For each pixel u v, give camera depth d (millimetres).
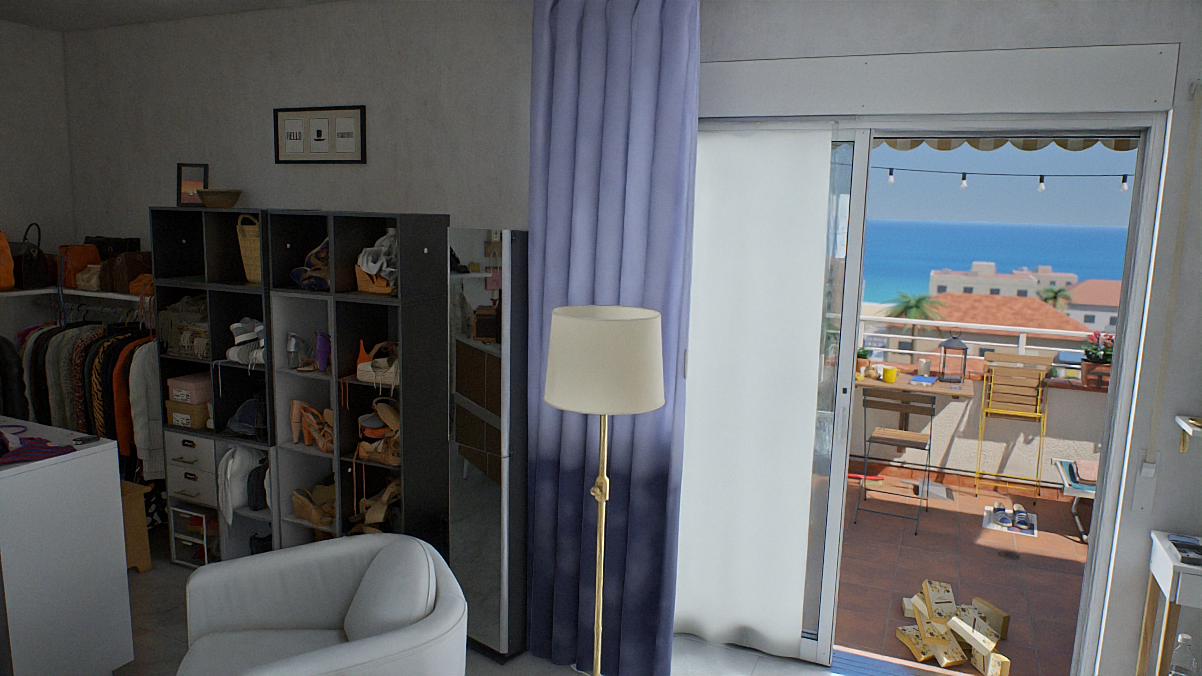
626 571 2977
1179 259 2493
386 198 3697
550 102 2901
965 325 5351
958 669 3228
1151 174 2561
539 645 3201
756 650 3336
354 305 3480
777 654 3266
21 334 4277
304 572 2625
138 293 3892
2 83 4172
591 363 2185
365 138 3688
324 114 3763
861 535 4572
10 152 4240
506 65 3364
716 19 2993
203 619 2510
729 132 3097
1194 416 2552
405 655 2089
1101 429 5069
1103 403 5045
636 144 2740
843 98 2850
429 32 3491
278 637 2522
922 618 3305
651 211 2753
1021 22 2601
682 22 2630
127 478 4065
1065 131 2761
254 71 3913
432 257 3405
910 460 5564
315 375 3473
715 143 3084
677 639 3414
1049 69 2586
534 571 3158
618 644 3066
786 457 3123
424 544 2675
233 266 3747
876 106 2810
